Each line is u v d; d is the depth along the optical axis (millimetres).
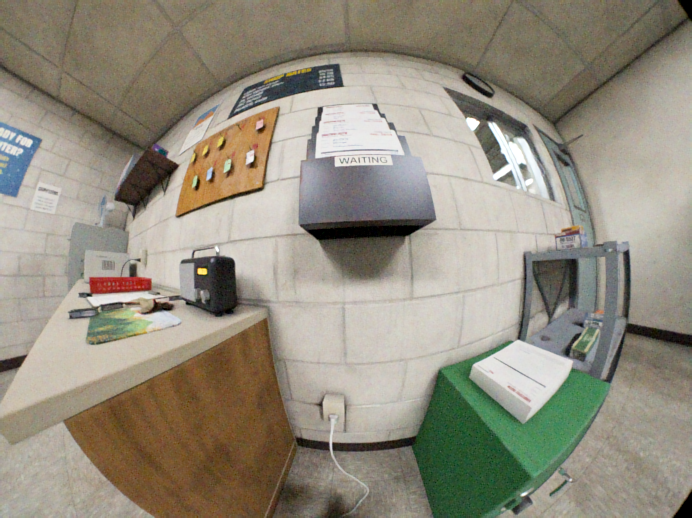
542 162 332
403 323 394
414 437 324
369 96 467
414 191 257
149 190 651
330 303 426
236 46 335
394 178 264
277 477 163
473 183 391
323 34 386
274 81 551
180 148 636
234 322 281
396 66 477
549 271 291
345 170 276
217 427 125
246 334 312
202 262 303
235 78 618
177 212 526
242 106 553
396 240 416
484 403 146
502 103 363
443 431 202
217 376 187
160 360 93
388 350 391
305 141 476
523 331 283
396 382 378
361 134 319
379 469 233
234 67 508
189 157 585
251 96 557
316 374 410
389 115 447
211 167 512
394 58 491
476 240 379
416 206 255
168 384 88
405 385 371
